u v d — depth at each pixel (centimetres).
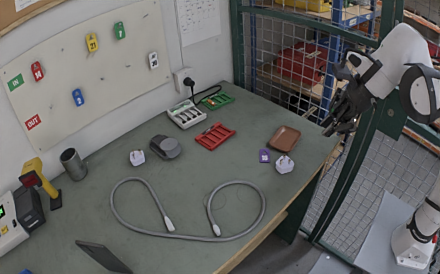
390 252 52.1
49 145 65.4
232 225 56.9
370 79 39.4
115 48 69.5
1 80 44.4
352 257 109.7
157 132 87.2
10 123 51.9
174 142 76.5
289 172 68.3
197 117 88.1
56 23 51.5
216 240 53.2
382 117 66.1
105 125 81.1
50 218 58.0
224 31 100.5
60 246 50.7
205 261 49.8
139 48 75.9
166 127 89.0
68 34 55.4
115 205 62.9
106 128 81.9
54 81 58.7
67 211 60.6
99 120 78.4
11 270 39.5
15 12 38.1
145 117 92.8
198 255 51.1
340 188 95.7
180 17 81.9
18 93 50.2
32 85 53.2
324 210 110.5
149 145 80.1
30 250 47.5
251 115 90.7
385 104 63.1
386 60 35.5
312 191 98.1
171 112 91.0
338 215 146.3
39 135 61.2
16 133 54.8
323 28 68.8
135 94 83.4
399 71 34.5
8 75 45.1
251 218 58.0
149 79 84.8
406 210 61.9
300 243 135.4
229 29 101.9
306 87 104.6
